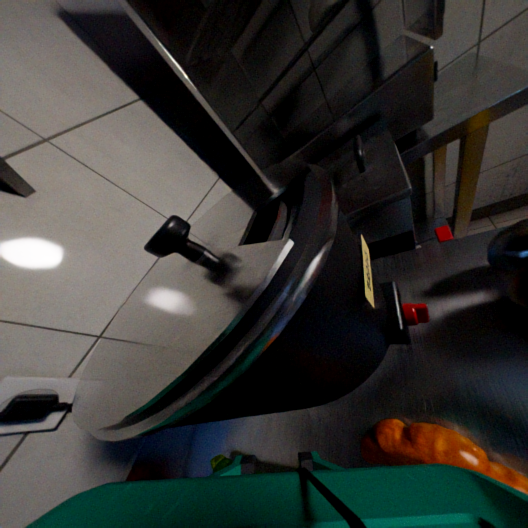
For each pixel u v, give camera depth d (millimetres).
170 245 114
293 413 277
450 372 197
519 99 351
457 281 238
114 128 395
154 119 472
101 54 402
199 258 135
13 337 250
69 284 300
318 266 71
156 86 494
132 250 380
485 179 831
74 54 363
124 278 360
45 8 341
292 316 69
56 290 288
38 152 301
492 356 185
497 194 885
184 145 530
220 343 68
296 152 505
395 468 92
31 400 228
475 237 253
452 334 213
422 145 437
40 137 305
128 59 447
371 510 66
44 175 301
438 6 287
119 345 143
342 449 218
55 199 306
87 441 285
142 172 424
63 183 317
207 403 72
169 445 343
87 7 397
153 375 76
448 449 139
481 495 70
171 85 535
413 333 237
